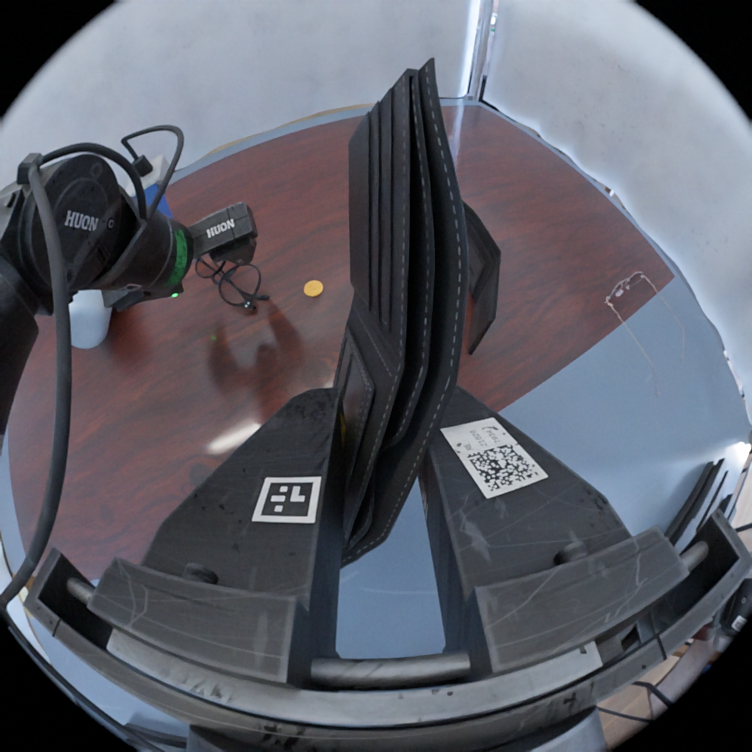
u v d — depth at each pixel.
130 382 0.292
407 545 0.236
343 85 0.488
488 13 0.313
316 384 0.291
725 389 0.278
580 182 0.443
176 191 0.433
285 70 0.396
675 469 0.243
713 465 0.221
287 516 0.051
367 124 0.063
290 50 0.355
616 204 0.428
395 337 0.069
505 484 0.055
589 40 0.210
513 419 0.277
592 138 0.393
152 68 0.234
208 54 0.283
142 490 0.246
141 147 0.382
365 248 0.083
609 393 0.284
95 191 0.071
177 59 0.255
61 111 0.169
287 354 0.303
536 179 0.430
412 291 0.066
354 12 0.308
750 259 0.185
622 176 0.404
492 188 0.409
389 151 0.053
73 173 0.055
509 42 0.374
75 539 0.210
